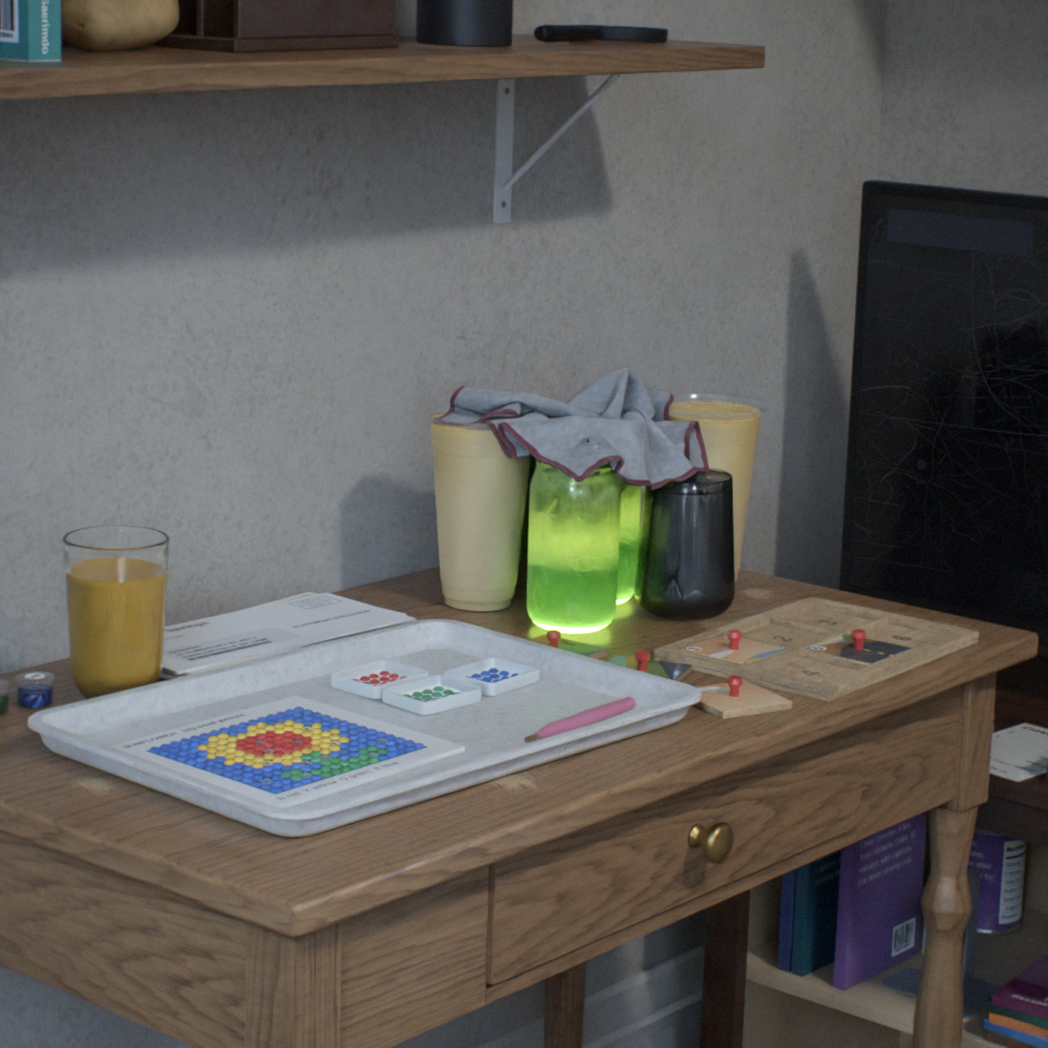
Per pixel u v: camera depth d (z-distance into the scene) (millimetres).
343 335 2262
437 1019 1725
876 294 2643
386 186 2273
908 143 2829
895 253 2622
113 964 1724
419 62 1970
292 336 2215
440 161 2320
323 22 2012
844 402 2885
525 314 2444
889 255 2626
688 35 2563
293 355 2220
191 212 2105
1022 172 2747
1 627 2025
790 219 2748
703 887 1932
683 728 1914
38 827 1694
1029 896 2838
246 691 1953
